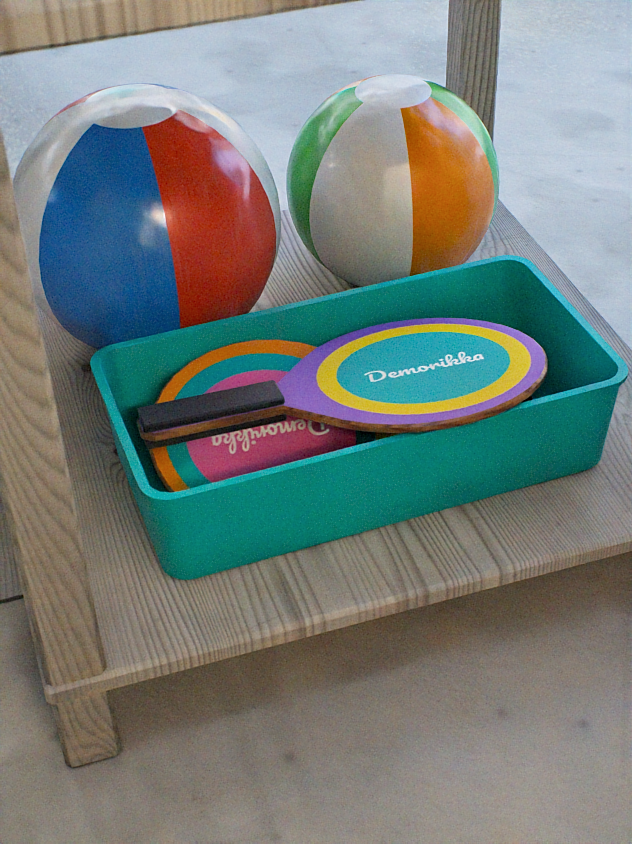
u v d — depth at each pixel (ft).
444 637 3.731
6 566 3.992
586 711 3.520
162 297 3.761
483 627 3.756
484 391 3.488
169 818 3.304
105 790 3.373
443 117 4.067
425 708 3.542
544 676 3.614
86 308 3.804
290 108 6.289
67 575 3.009
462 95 4.699
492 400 3.441
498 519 3.612
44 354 2.651
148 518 3.431
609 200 5.549
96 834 3.276
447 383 3.548
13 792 3.377
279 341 3.846
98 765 3.432
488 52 4.626
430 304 4.000
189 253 3.721
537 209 5.511
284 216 4.878
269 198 3.932
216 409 3.494
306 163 4.138
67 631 3.115
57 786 3.387
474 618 3.783
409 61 6.649
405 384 3.566
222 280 3.811
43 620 3.069
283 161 5.892
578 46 6.723
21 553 2.930
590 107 6.204
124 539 3.593
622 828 3.247
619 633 3.725
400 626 3.767
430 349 3.739
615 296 5.005
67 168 3.710
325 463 3.328
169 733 3.503
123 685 3.271
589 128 6.045
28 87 6.541
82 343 4.299
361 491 3.463
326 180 4.076
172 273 3.728
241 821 3.291
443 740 3.461
